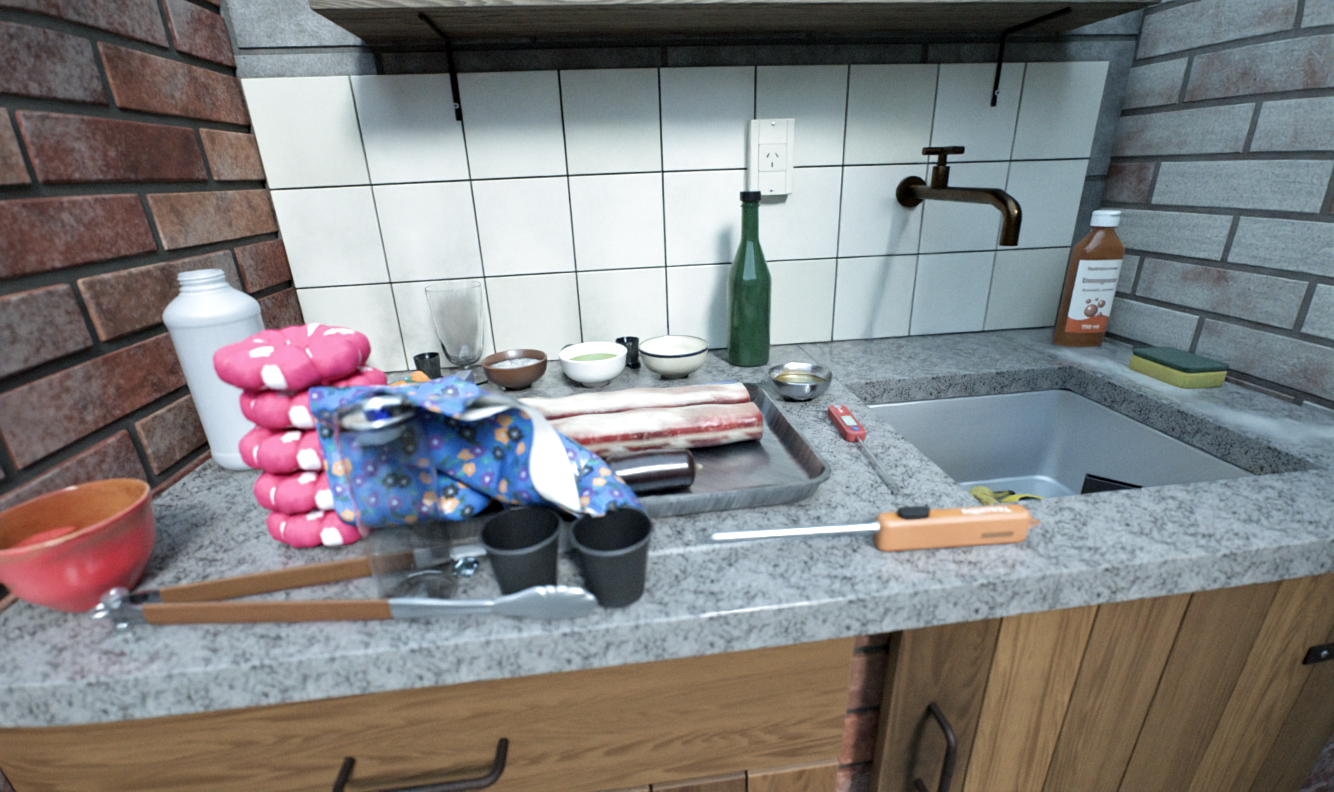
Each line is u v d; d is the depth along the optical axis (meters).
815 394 0.767
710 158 0.916
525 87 0.849
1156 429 0.758
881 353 0.979
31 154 0.498
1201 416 0.699
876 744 0.533
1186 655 0.521
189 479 0.638
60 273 0.521
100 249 0.563
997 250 1.037
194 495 0.604
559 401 0.702
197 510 0.575
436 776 0.461
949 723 0.514
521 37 0.832
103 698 0.382
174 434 0.641
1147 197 0.940
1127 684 0.525
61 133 0.527
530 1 0.680
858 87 0.904
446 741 0.449
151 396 0.613
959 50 0.909
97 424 0.545
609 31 0.819
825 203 0.963
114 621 0.412
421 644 0.398
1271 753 0.598
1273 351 0.774
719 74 0.874
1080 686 0.518
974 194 0.788
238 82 0.805
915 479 0.585
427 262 0.920
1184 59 0.860
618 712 0.459
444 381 0.476
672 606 0.427
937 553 0.472
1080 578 0.450
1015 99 0.938
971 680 0.497
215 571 0.481
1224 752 0.584
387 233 0.898
